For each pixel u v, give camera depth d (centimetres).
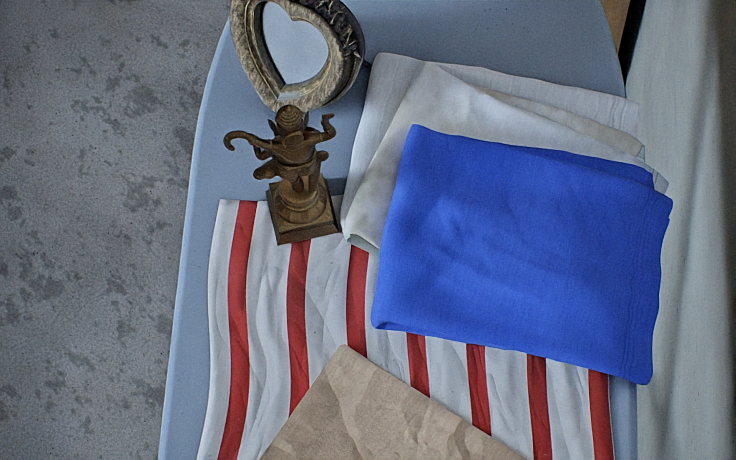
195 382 113.7
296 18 114.6
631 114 120.7
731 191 129.6
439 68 120.1
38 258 212.7
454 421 111.6
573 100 121.1
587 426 111.3
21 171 218.3
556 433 111.2
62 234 214.1
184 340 115.1
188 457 111.4
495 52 124.6
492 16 126.0
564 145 118.4
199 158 121.4
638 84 195.8
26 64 225.6
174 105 222.0
